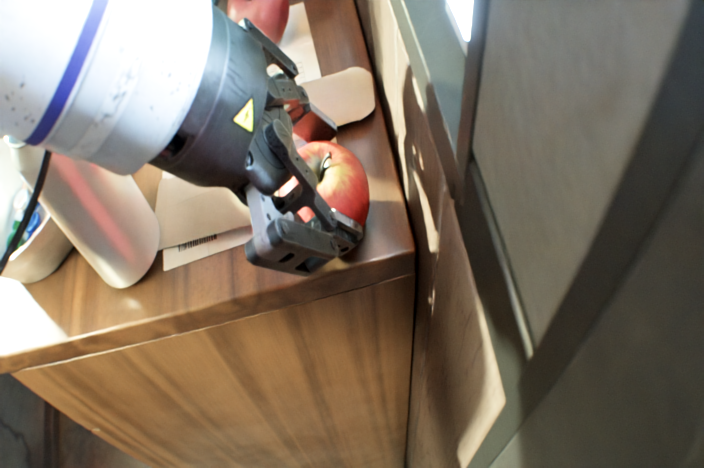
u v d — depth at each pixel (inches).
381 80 17.08
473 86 6.97
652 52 2.84
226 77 8.55
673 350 3.04
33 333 14.46
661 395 3.25
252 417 22.80
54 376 15.91
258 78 9.29
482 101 6.84
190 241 15.54
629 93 3.25
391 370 21.91
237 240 15.43
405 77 12.42
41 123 6.11
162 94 7.23
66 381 16.39
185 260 15.25
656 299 3.23
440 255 11.86
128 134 7.25
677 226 2.85
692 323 2.78
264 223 9.96
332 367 20.12
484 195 7.73
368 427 28.25
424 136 11.38
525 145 5.57
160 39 6.87
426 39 10.18
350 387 22.38
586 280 4.43
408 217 15.44
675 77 2.59
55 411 37.57
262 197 10.16
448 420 14.34
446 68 9.76
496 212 7.10
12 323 14.68
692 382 2.81
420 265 15.25
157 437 22.74
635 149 3.24
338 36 19.28
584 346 4.65
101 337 14.54
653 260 3.22
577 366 4.86
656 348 3.29
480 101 6.93
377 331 18.46
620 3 3.09
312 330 17.21
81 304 14.84
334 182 13.21
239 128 9.11
